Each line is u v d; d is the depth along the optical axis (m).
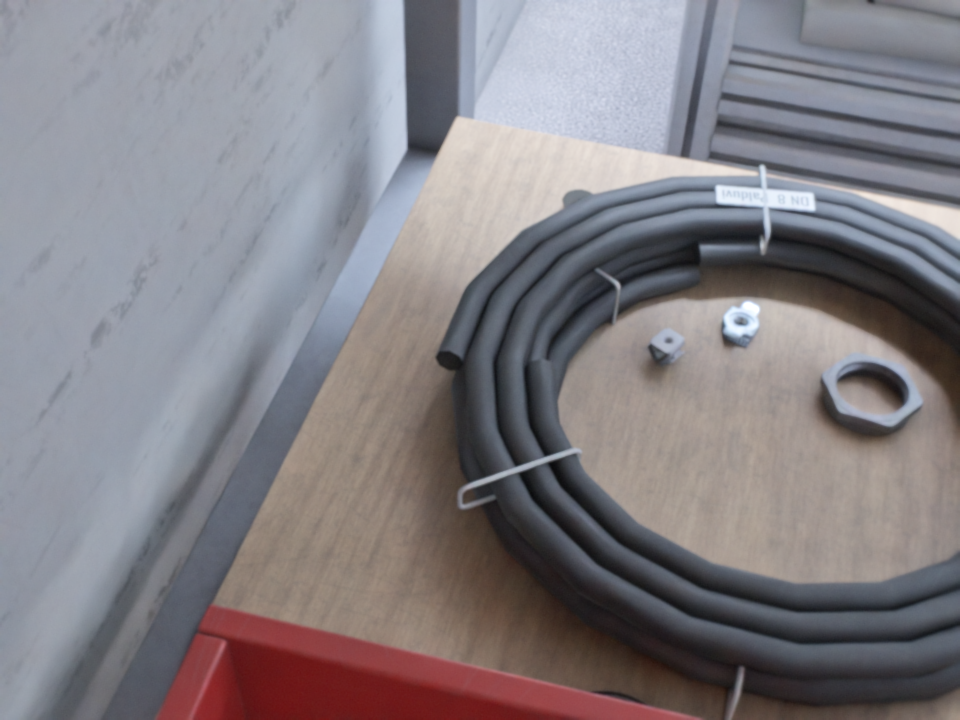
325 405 0.724
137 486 0.709
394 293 0.790
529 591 0.640
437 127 0.965
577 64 1.394
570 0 1.486
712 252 0.776
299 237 0.883
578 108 1.337
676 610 0.579
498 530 0.635
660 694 0.602
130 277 0.644
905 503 0.683
